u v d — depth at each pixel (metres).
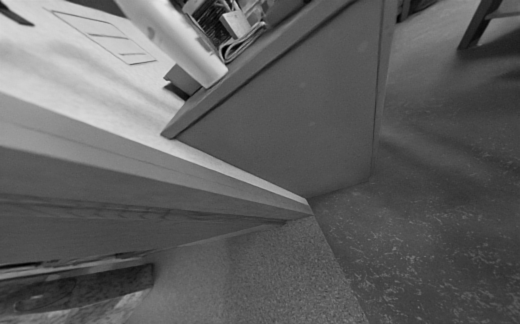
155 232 0.450
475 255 0.451
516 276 0.397
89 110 0.189
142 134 0.231
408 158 0.710
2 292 0.810
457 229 0.500
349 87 0.241
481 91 0.705
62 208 0.232
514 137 0.553
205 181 0.275
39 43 0.191
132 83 0.287
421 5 1.434
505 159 0.533
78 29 0.260
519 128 0.560
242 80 0.196
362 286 0.544
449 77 0.837
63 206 0.231
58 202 0.222
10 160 0.130
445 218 0.530
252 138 0.316
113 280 1.107
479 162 0.566
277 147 0.360
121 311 1.071
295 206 0.624
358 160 0.506
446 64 0.897
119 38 0.347
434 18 1.212
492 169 0.536
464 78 0.787
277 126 0.295
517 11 0.665
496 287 0.403
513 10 0.679
